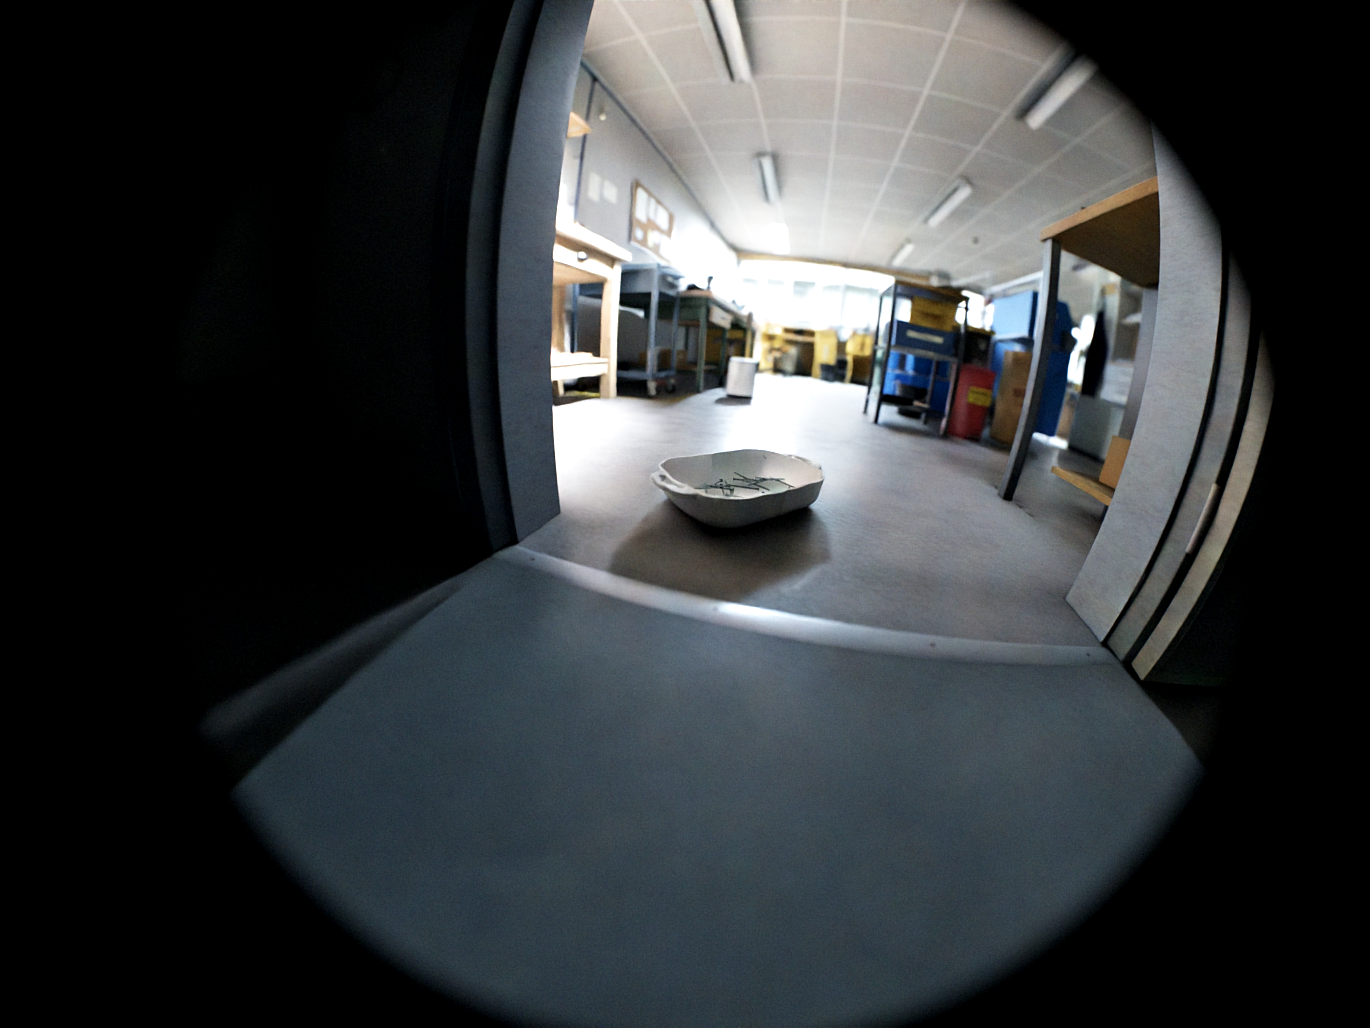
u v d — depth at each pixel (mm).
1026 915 88
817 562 568
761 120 2073
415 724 227
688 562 546
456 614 373
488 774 208
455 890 116
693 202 3792
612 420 1493
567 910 127
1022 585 504
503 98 269
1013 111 1101
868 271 5857
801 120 1994
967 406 1922
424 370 435
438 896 107
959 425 1989
